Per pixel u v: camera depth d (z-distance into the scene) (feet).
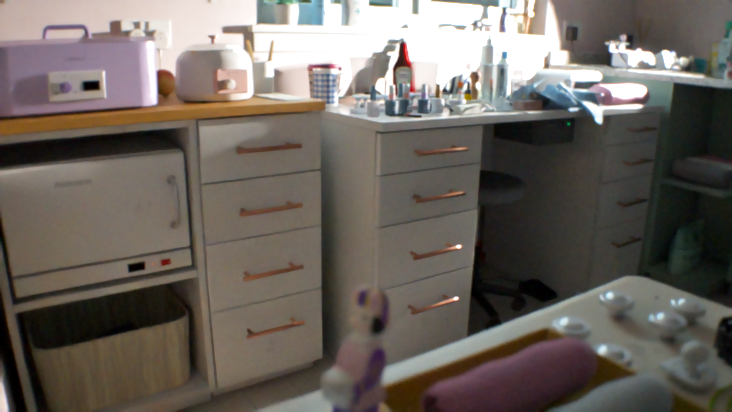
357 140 4.937
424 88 5.136
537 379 1.306
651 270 7.544
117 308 5.452
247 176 4.652
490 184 6.289
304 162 4.919
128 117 3.973
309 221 5.090
